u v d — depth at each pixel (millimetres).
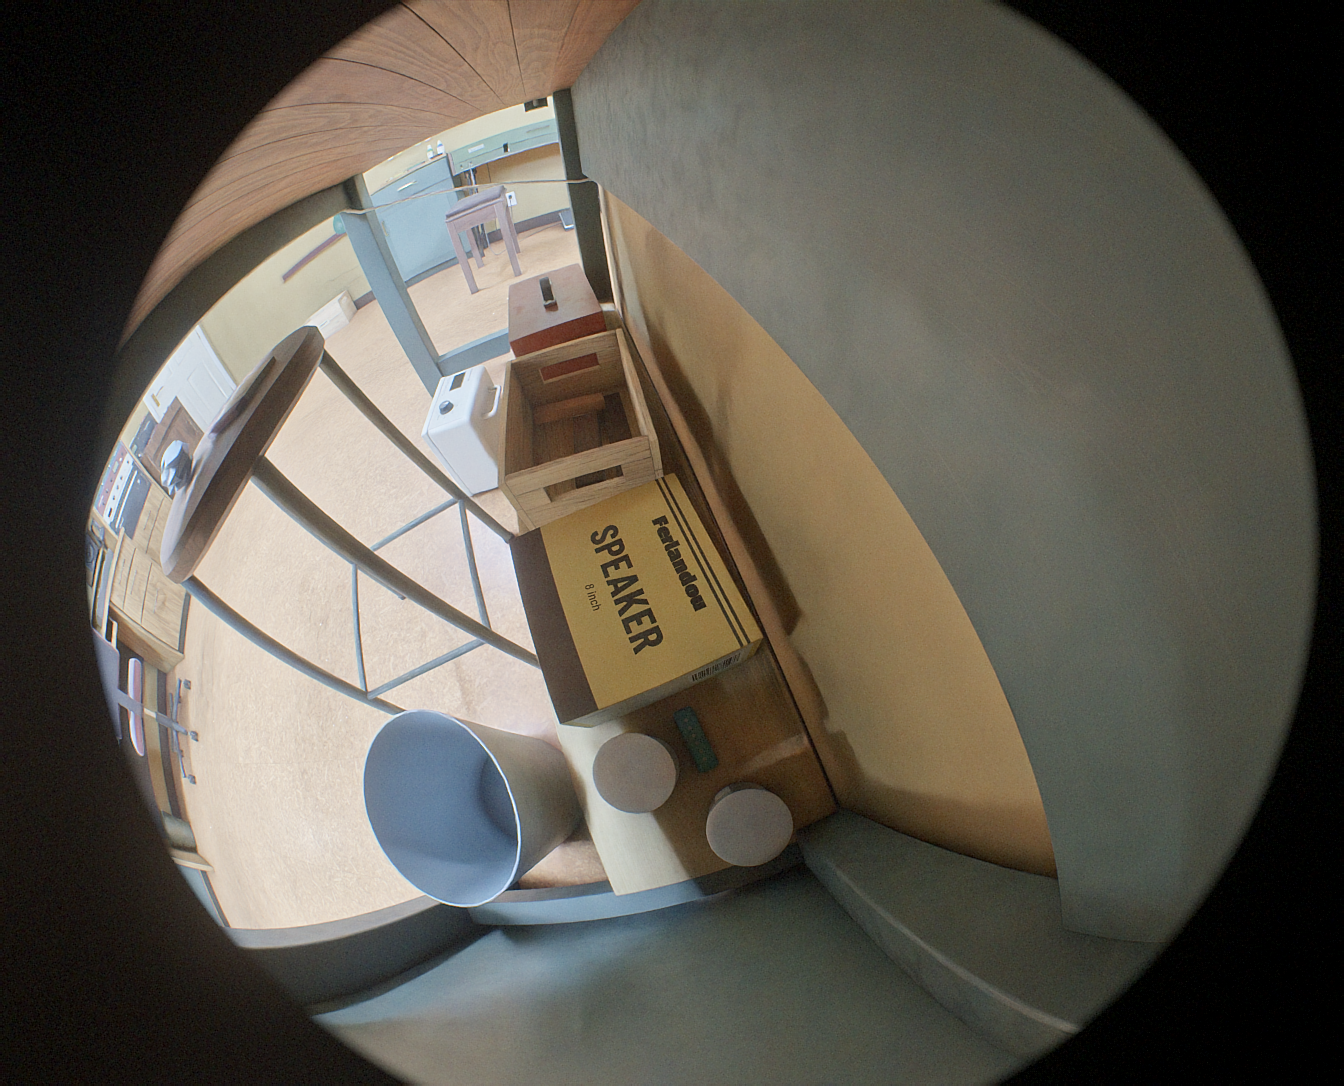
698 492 611
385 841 277
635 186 289
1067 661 69
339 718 589
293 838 375
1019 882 93
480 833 467
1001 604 93
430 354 852
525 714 639
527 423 640
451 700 642
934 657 205
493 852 434
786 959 184
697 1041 93
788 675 559
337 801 483
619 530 454
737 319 323
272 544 832
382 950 124
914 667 230
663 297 540
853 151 71
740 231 160
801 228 117
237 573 770
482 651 695
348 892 353
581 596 415
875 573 252
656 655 384
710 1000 145
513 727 625
